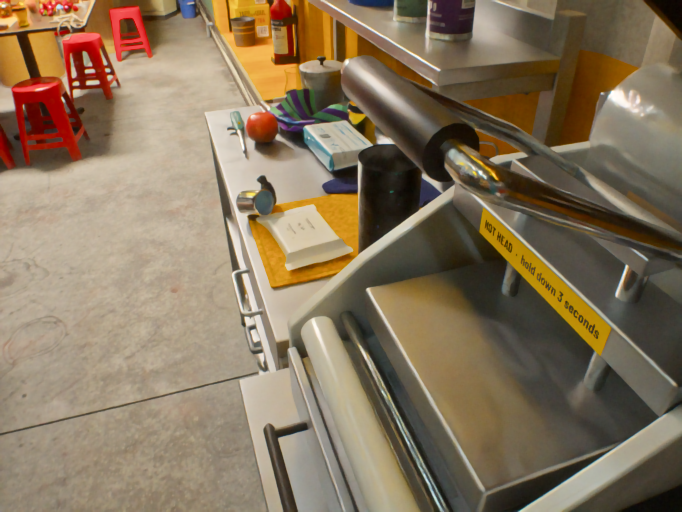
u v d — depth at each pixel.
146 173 3.106
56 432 1.638
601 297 0.352
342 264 0.917
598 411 0.384
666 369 0.299
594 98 0.738
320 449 0.452
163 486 1.488
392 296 0.495
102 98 4.234
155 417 1.685
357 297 0.542
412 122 0.248
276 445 0.490
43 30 3.023
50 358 1.900
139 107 4.035
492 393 0.400
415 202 0.814
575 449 0.358
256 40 4.619
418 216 0.517
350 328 0.527
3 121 3.879
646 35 0.632
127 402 1.735
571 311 0.367
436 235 0.529
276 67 3.929
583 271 0.375
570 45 0.652
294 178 1.191
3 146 3.143
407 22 0.817
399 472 0.372
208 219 2.670
